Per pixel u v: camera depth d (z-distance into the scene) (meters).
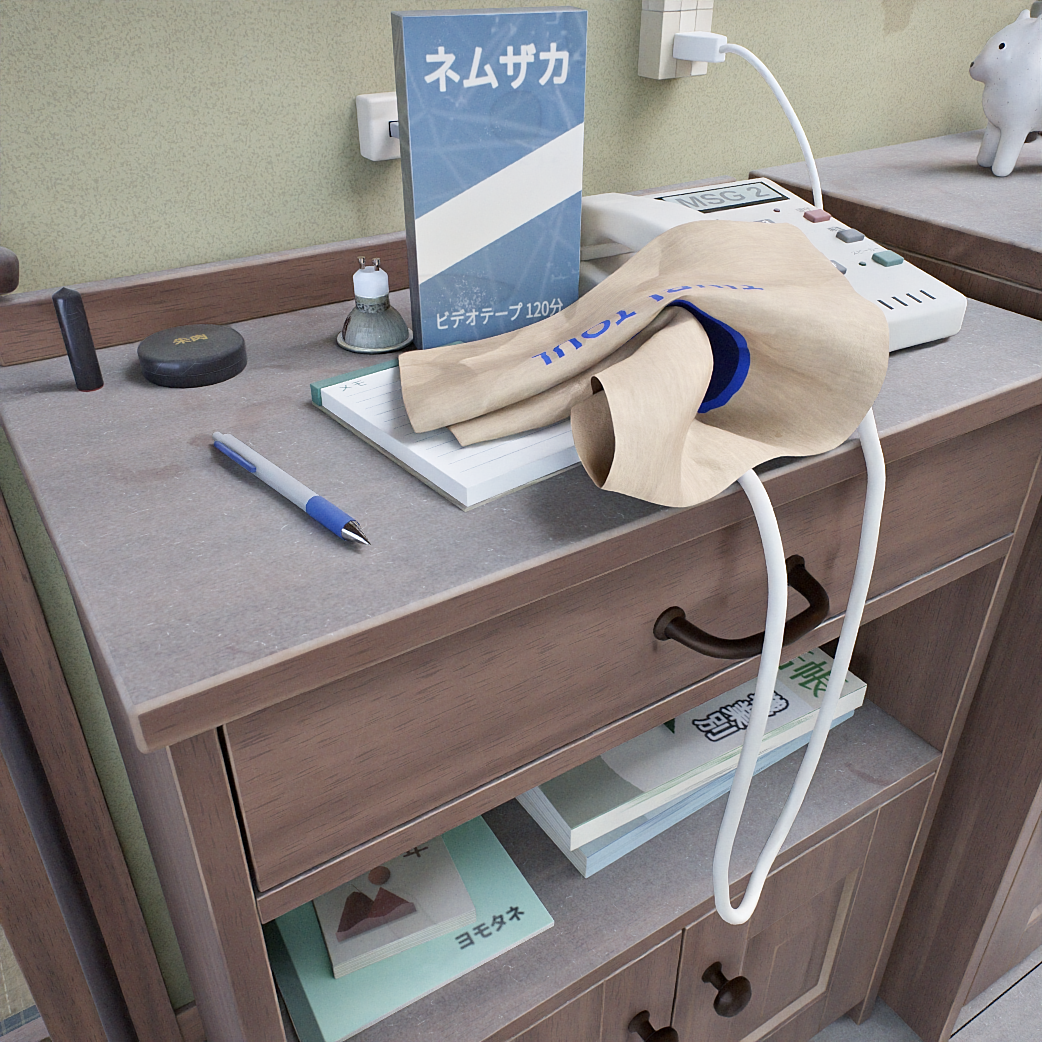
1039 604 0.745
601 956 0.655
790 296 0.479
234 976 0.453
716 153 0.858
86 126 0.585
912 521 0.607
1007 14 0.981
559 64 0.545
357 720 0.421
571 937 0.666
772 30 0.830
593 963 0.650
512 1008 0.624
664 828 0.741
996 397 0.569
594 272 0.632
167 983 0.957
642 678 0.525
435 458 0.473
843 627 0.569
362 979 0.636
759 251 0.544
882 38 0.904
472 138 0.549
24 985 1.067
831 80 0.893
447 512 0.453
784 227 0.578
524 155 0.564
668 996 0.731
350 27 0.641
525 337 0.560
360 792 0.443
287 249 0.685
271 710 0.392
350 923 0.655
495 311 0.608
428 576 0.410
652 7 0.741
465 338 0.611
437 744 0.457
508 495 0.466
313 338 0.636
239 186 0.648
